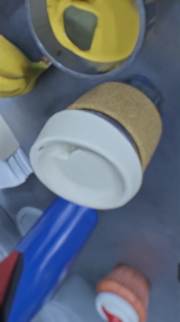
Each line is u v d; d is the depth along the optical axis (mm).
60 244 425
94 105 285
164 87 341
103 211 489
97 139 254
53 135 264
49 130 274
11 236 660
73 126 263
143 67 344
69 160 294
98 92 306
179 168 376
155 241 454
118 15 188
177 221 414
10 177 511
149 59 336
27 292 382
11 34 432
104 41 201
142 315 467
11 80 379
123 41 194
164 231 435
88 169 289
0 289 107
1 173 520
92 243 543
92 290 612
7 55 348
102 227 508
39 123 482
